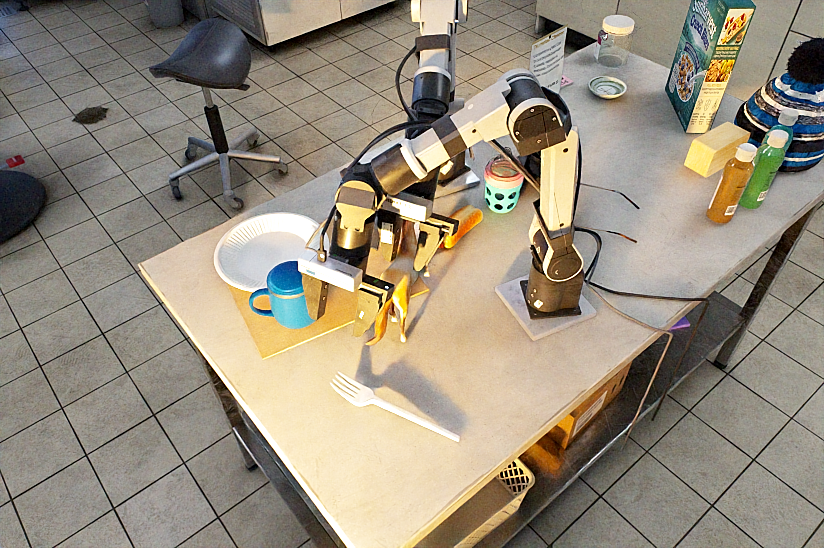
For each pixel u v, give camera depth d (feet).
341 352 3.529
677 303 3.728
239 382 3.404
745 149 3.843
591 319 3.657
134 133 9.795
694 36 4.767
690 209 4.306
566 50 11.359
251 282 3.871
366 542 2.803
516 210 4.336
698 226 4.186
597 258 3.655
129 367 6.722
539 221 3.309
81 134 9.804
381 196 2.873
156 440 6.116
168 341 6.953
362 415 3.248
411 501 2.928
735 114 5.095
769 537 5.367
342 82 10.742
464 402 3.289
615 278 3.877
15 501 5.722
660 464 5.840
